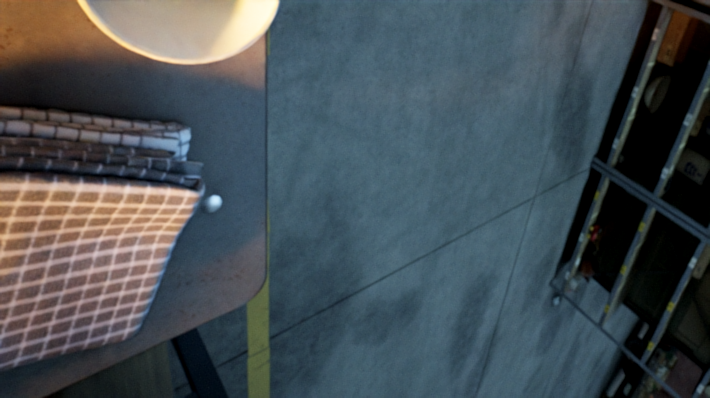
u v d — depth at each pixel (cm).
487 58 177.5
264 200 43.2
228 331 136.2
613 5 243.6
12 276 25.0
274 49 110.0
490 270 268.3
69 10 26.9
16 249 24.7
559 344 502.4
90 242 27.9
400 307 207.1
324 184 140.6
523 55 196.4
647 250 361.0
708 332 335.0
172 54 23.9
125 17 23.6
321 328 169.6
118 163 27.8
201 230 39.5
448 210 203.3
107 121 30.2
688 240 336.6
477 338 299.5
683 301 347.8
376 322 197.0
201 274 41.4
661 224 348.8
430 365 260.0
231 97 36.6
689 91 316.9
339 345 183.1
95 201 26.0
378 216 167.4
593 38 242.0
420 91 156.1
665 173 288.0
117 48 29.5
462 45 162.8
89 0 20.5
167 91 32.8
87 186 25.4
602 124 309.0
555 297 405.8
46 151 25.1
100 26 20.9
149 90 31.9
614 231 378.9
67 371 35.8
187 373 73.2
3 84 26.1
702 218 326.7
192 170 31.7
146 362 104.6
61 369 35.4
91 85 29.3
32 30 26.1
